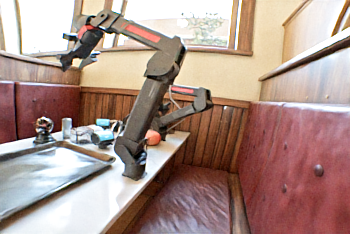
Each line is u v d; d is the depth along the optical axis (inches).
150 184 49.74
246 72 39.03
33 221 8.80
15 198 10.32
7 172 13.28
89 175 15.37
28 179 12.71
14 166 14.43
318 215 7.84
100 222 9.54
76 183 13.86
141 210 42.42
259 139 24.31
